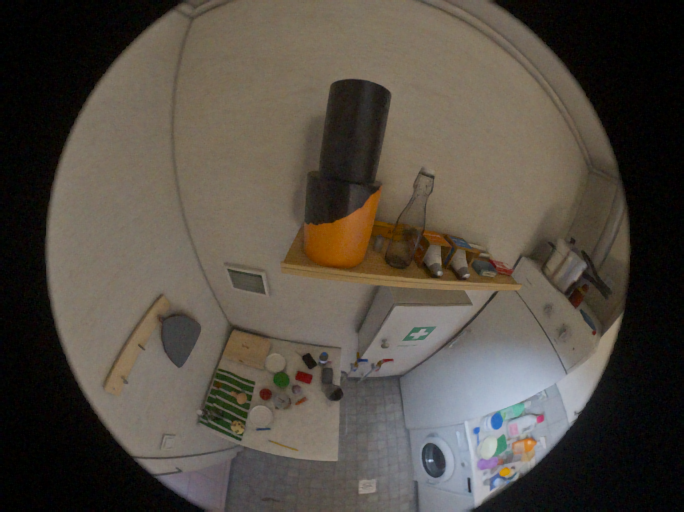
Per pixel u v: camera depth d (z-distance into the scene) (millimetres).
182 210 442
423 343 597
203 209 445
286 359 801
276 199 433
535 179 310
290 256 318
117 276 184
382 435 898
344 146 207
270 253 537
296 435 451
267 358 764
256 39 167
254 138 337
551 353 208
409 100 275
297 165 382
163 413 192
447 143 323
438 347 990
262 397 565
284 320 767
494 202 394
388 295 499
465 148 321
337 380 740
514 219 415
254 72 231
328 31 172
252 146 349
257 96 273
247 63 210
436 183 389
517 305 472
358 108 174
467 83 211
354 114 179
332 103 184
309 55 216
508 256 513
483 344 615
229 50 171
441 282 301
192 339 459
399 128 320
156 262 341
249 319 797
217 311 726
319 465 621
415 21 123
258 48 187
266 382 659
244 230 490
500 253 506
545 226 404
